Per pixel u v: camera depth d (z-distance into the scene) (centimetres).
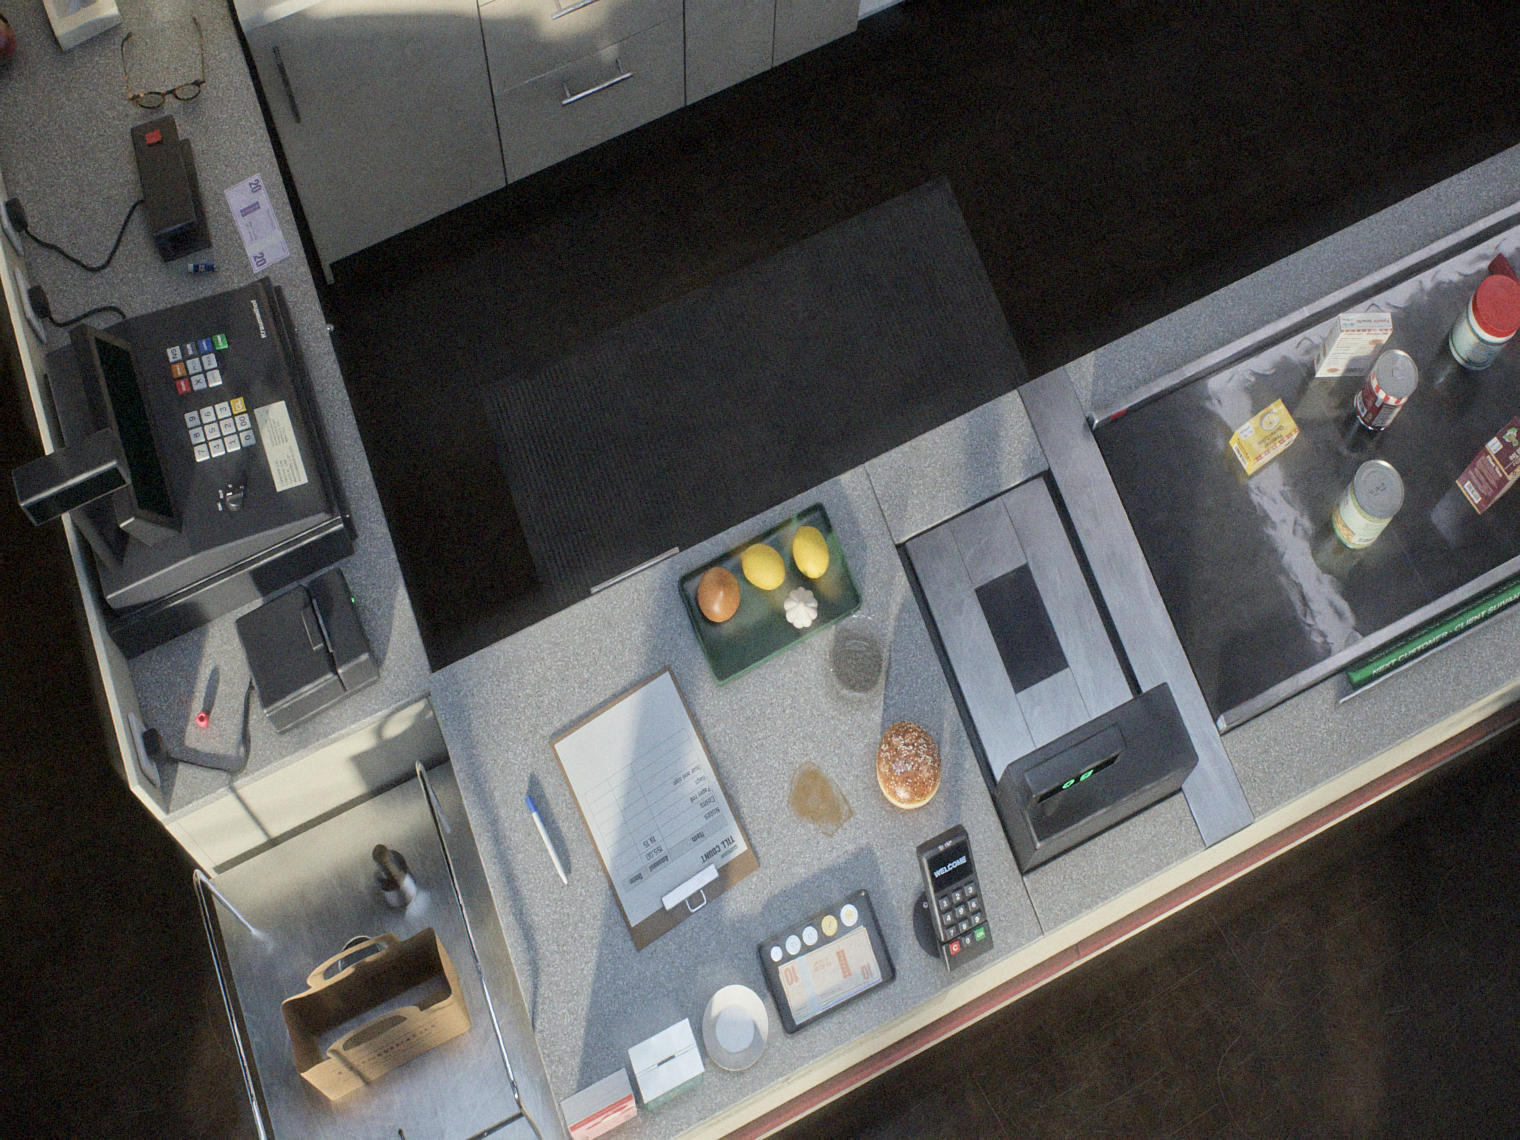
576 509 400.9
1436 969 379.6
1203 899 382.0
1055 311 419.4
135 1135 361.1
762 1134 324.7
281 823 323.7
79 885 374.6
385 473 402.4
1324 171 432.3
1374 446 317.6
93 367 288.8
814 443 407.3
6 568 393.1
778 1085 298.2
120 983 369.3
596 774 295.9
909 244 422.2
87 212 328.2
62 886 374.4
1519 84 440.9
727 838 293.7
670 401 409.0
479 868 326.6
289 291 325.3
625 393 409.1
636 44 392.3
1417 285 326.8
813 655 303.3
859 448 407.4
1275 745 301.7
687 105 431.2
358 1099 314.6
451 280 416.2
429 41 360.9
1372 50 442.2
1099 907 294.6
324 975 320.3
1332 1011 376.4
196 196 329.0
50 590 392.1
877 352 414.2
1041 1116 368.4
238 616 308.0
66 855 376.2
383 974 306.8
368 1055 298.9
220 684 304.5
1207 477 314.8
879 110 432.7
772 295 417.3
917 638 304.8
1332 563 311.2
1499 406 320.6
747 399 409.8
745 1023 285.1
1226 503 313.6
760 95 432.7
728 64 413.8
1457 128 436.9
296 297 325.0
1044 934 291.8
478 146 395.5
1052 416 317.0
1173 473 314.8
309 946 321.6
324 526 301.3
